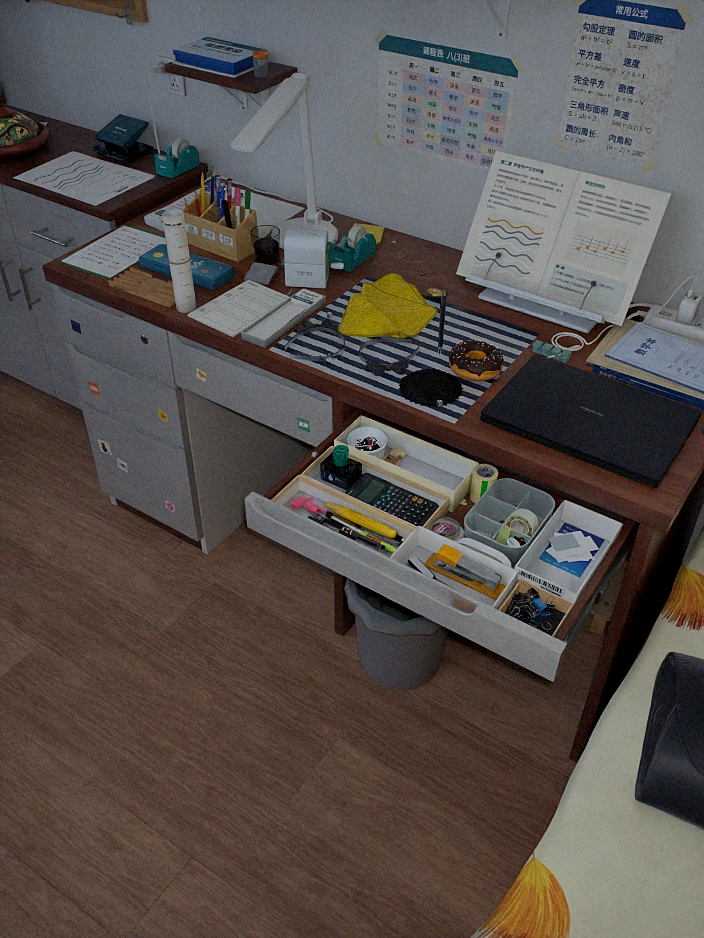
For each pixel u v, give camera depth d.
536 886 1.178
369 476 1.627
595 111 1.742
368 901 1.694
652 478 1.447
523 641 1.312
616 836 1.220
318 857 1.758
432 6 1.813
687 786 1.234
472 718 1.998
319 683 2.066
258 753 1.929
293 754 1.928
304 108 1.922
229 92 2.157
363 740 1.955
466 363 1.659
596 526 1.525
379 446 1.704
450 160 1.981
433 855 1.762
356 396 1.665
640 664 1.456
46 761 1.913
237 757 1.922
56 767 1.902
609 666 1.686
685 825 1.238
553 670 1.309
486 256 1.878
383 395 1.647
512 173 1.836
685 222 1.763
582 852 1.208
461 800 1.850
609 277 1.761
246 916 1.673
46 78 2.576
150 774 1.891
